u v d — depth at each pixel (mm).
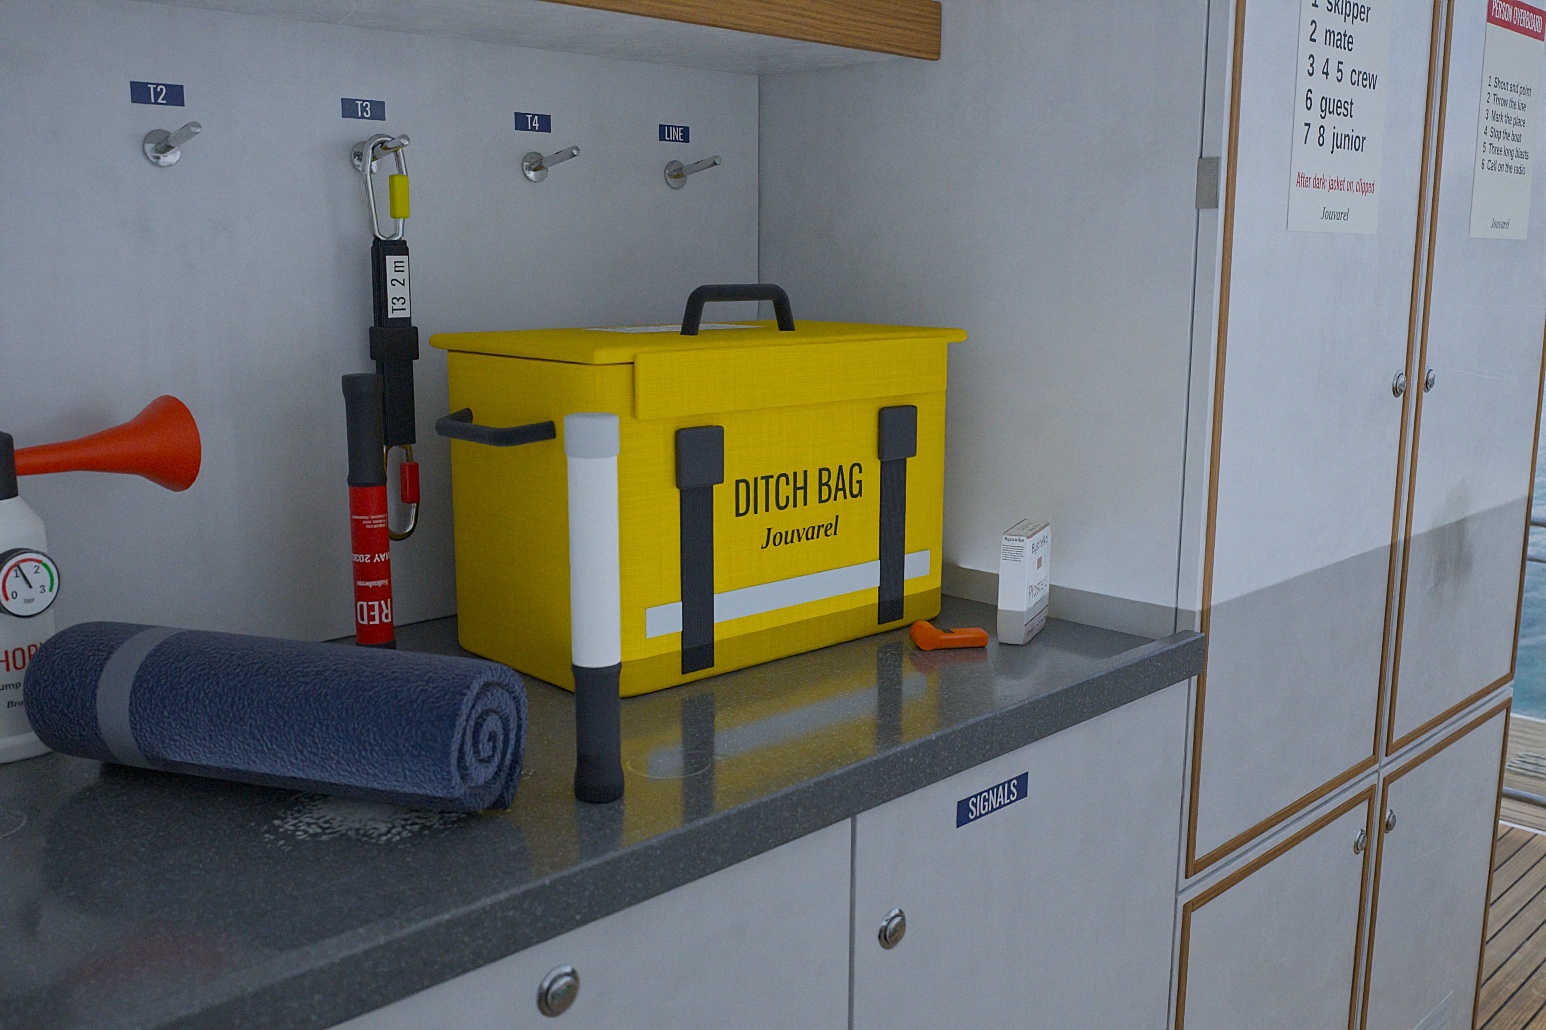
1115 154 1198
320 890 739
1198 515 1189
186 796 865
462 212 1249
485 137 1255
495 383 1093
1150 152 1175
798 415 1136
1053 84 1232
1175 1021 1279
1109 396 1232
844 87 1400
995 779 1020
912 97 1342
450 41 1218
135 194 1050
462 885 746
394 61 1184
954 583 1381
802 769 875
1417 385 1485
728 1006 850
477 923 694
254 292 1125
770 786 847
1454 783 1741
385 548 1112
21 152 991
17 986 638
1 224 988
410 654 830
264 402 1143
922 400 1236
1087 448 1255
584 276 1352
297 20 1120
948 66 1308
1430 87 1404
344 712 792
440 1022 701
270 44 1107
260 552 1157
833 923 911
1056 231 1249
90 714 845
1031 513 1306
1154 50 1160
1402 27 1346
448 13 1088
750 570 1123
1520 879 2870
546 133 1300
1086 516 1265
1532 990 2432
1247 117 1154
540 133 1296
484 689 811
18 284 1001
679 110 1408
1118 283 1212
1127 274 1204
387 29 1166
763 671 1131
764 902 861
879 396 1187
